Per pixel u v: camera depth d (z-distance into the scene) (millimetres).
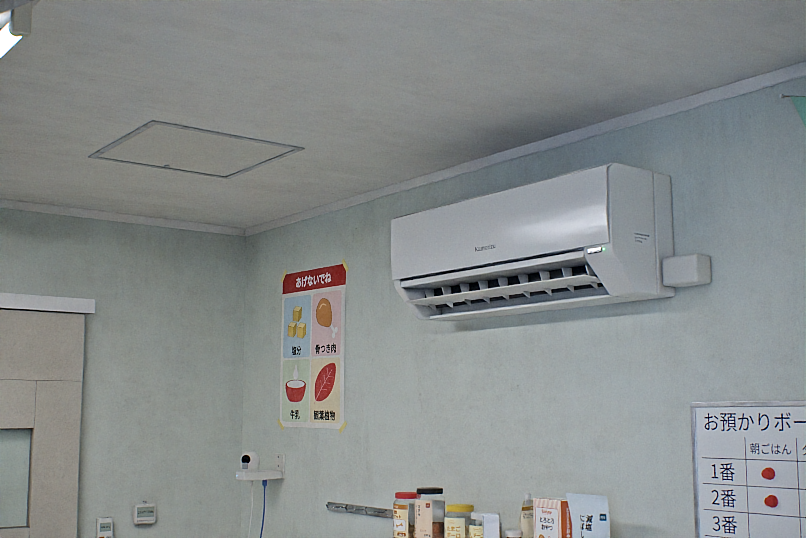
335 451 3395
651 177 2322
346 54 2070
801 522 2020
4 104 2394
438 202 3066
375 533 3179
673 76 2206
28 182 3205
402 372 3138
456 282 2714
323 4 1816
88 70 2160
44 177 3138
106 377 3611
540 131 2639
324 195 3409
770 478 2077
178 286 3822
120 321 3667
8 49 2032
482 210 2547
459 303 2769
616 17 1876
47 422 3414
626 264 2233
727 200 2245
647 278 2273
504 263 2545
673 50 2047
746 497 2125
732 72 2179
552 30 1941
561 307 2562
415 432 3061
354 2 1807
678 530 2274
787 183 2129
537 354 2677
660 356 2356
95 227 3649
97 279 3632
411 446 3071
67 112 2461
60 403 3449
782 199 2135
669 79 2226
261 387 3828
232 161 2935
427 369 3041
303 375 3591
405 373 3125
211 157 2888
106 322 3634
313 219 3631
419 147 2796
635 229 2266
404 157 2905
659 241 2314
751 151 2205
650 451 2355
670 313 2343
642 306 2411
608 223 2215
